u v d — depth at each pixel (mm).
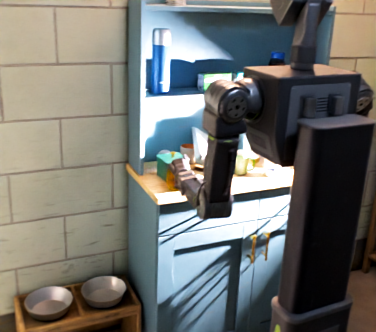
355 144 1202
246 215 2170
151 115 2254
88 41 2046
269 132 1243
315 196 1196
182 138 2358
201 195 1371
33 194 2156
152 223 2060
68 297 2246
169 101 2269
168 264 2078
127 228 2406
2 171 2068
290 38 2432
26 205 2158
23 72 1979
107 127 2200
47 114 2071
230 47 2311
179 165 1785
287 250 1287
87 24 2023
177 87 2263
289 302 1306
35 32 1950
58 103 2076
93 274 2408
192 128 2345
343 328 1389
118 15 2064
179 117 2316
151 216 2063
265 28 2356
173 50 2198
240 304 2326
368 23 2621
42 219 2212
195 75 2282
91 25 2031
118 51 2112
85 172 2223
